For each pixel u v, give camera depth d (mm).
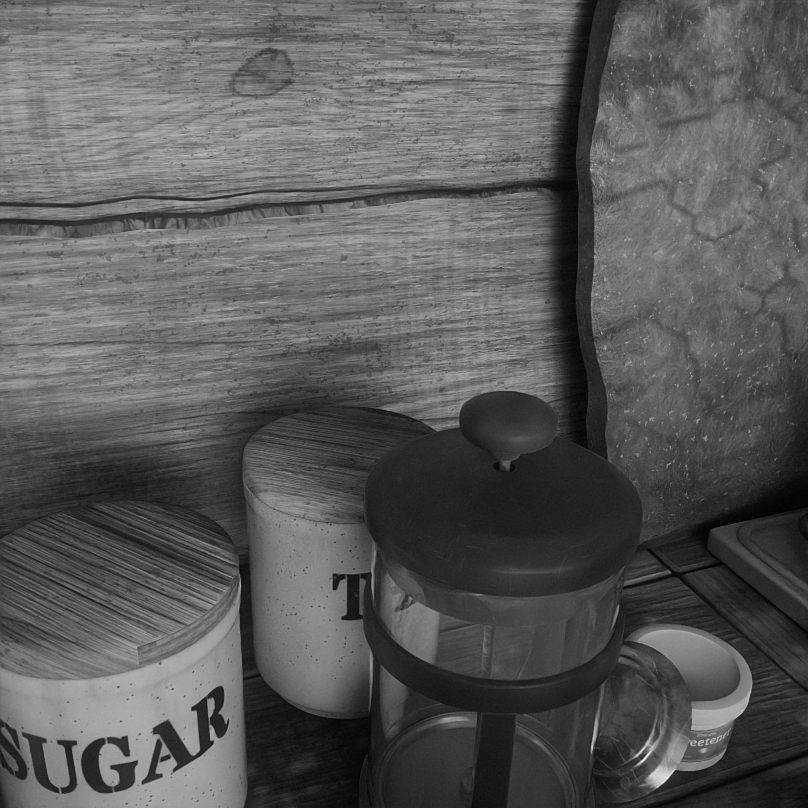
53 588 348
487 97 550
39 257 495
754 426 645
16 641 321
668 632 484
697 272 582
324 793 437
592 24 528
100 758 338
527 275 615
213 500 590
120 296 518
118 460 554
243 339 554
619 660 450
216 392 561
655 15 511
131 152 489
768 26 545
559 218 609
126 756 340
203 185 514
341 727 477
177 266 524
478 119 554
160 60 473
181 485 577
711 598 589
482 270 600
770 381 637
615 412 591
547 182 622
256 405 574
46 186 484
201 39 477
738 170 574
